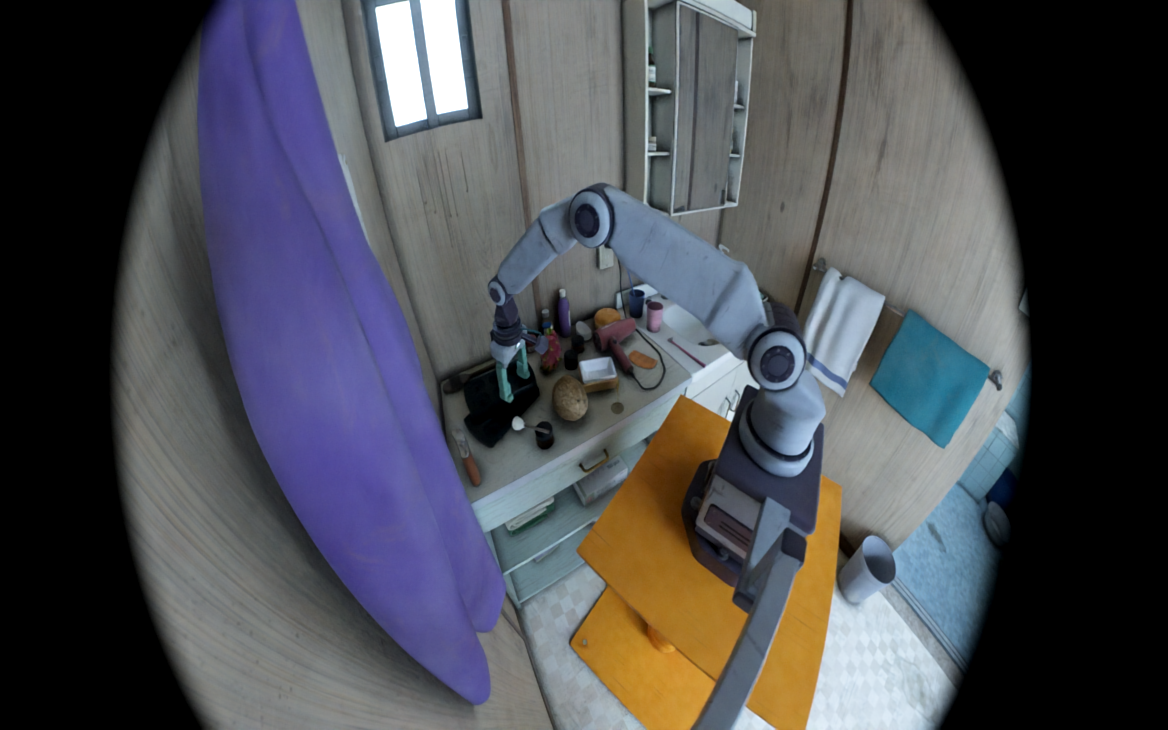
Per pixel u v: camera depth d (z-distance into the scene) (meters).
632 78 0.782
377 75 0.564
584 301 1.167
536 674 0.897
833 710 0.625
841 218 0.799
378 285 0.166
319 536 0.116
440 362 0.969
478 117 0.730
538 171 0.849
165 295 0.062
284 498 0.132
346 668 0.130
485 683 0.276
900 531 0.749
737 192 1.152
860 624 0.793
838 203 0.793
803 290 1.036
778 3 0.682
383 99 0.601
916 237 0.559
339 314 0.114
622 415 0.808
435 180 0.717
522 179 0.834
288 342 0.095
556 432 0.786
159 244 0.057
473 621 0.298
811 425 0.303
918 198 0.517
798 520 0.298
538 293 1.044
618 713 0.820
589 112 0.831
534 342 0.589
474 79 0.675
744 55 0.867
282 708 0.071
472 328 0.978
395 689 0.169
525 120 0.758
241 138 0.062
